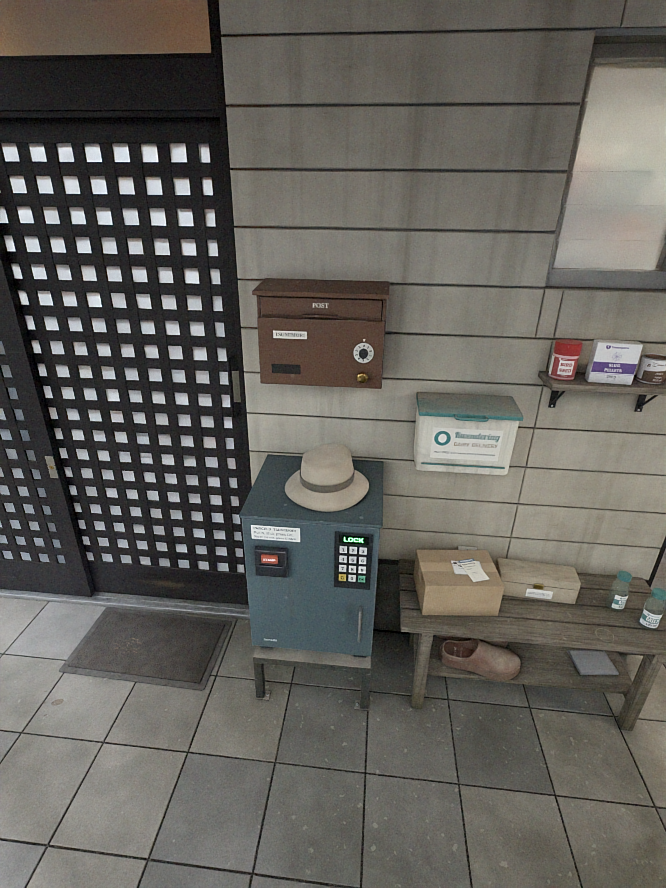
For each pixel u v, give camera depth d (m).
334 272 1.475
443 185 1.345
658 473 1.648
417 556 1.713
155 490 1.993
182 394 1.798
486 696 1.818
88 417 1.876
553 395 1.564
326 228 1.437
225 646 2.012
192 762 1.585
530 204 1.343
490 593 1.582
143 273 1.619
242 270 1.501
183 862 1.342
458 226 1.385
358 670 1.676
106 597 2.254
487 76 1.229
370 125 1.301
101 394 1.824
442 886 1.301
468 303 1.473
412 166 1.332
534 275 1.420
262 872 1.323
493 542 1.839
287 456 1.757
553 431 1.622
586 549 1.809
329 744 1.646
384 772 1.566
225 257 1.559
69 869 1.324
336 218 1.409
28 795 1.489
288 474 1.643
